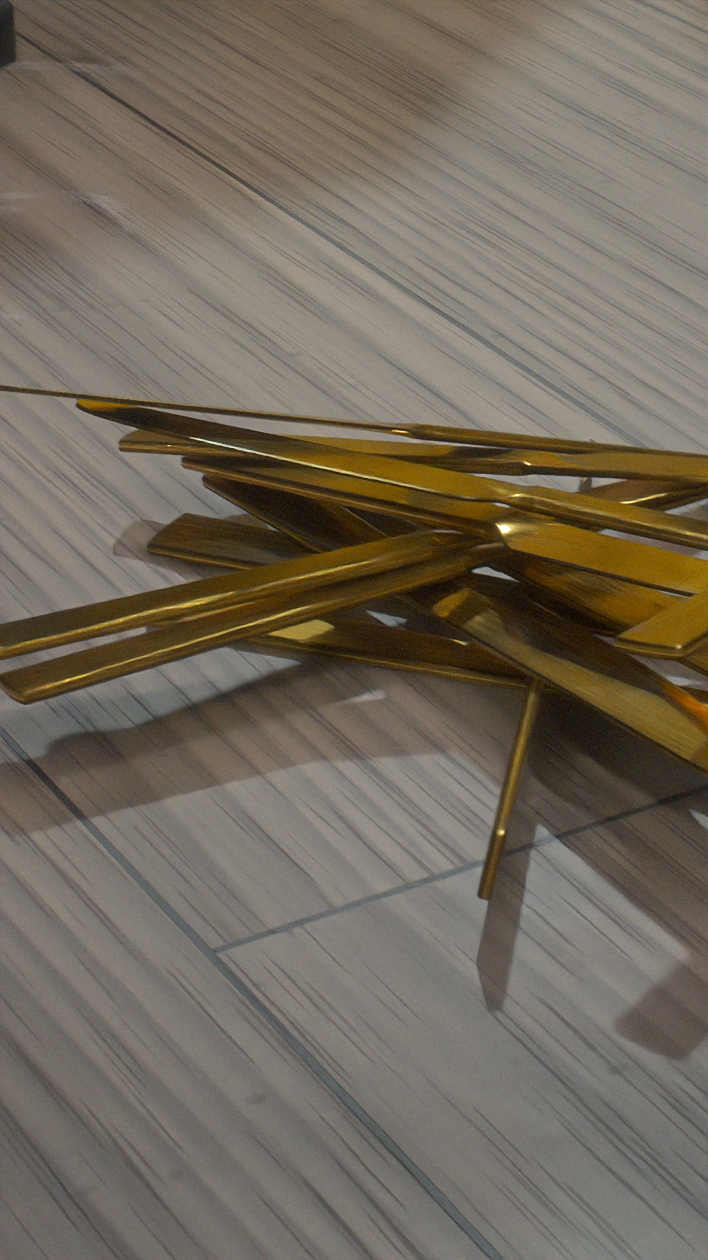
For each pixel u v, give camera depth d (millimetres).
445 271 919
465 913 639
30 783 684
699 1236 553
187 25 1110
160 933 635
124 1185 568
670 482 742
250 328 887
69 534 783
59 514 792
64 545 778
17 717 708
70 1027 608
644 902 641
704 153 996
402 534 780
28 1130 582
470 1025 607
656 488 739
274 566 715
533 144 1005
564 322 887
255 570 714
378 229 947
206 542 766
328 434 828
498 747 693
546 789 678
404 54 1080
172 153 1004
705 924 634
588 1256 549
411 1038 603
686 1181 566
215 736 699
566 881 648
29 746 697
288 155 1001
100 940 633
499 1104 586
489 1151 574
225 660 728
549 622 697
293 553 752
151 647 692
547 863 654
